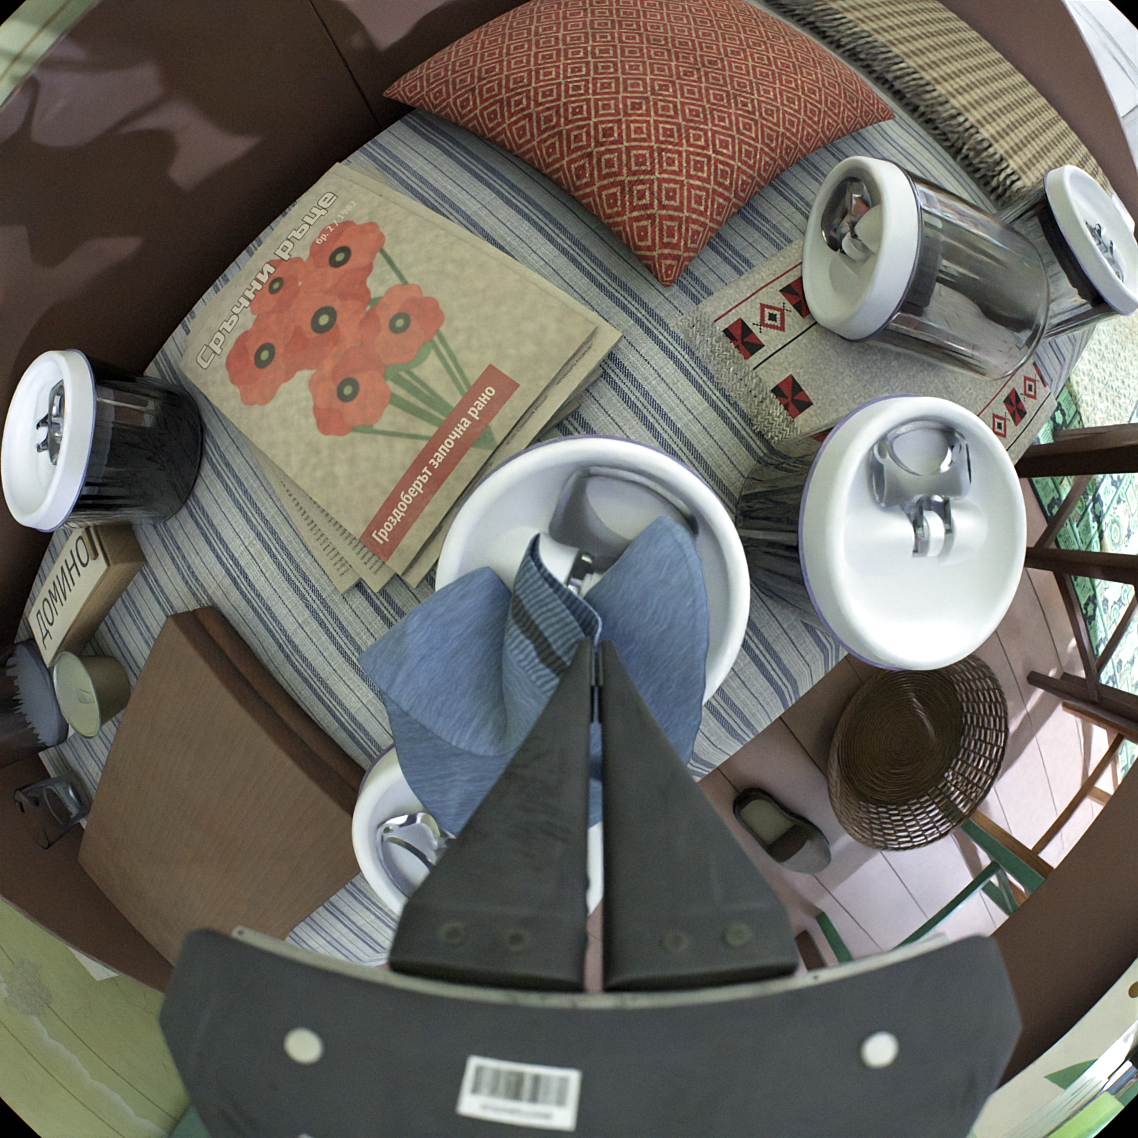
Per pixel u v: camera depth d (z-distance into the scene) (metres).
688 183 0.243
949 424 0.177
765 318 0.310
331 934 0.366
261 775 0.294
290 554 0.337
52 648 0.307
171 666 0.292
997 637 0.761
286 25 0.172
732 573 0.183
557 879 0.077
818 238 0.280
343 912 0.362
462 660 0.182
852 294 0.262
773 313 0.309
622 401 0.321
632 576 0.169
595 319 0.294
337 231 0.289
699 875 0.076
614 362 0.319
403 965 0.062
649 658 0.176
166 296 0.327
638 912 0.070
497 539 0.202
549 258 0.315
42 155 0.111
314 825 0.295
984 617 0.181
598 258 0.313
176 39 0.121
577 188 0.269
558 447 0.181
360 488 0.302
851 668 0.778
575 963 0.063
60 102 0.090
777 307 0.311
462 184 0.311
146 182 0.211
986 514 0.189
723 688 0.333
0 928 0.316
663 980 0.059
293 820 0.296
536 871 0.078
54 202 0.151
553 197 0.310
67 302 0.230
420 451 0.299
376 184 0.290
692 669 0.171
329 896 0.301
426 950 0.062
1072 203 0.151
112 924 0.339
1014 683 0.766
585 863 0.084
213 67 0.166
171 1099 0.345
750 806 0.788
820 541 0.186
